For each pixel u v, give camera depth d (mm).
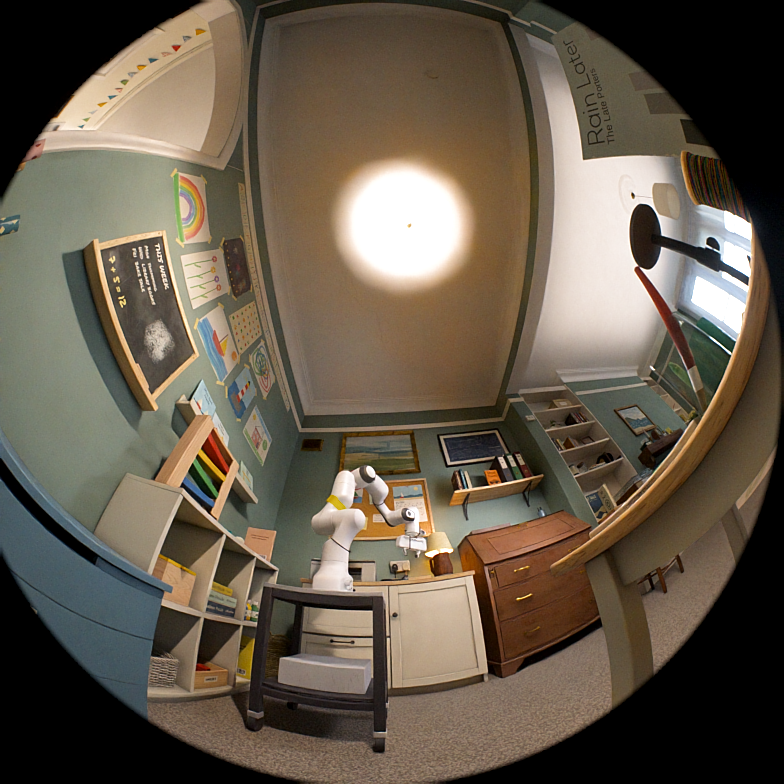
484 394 3020
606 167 1217
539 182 1391
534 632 604
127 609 134
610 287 2104
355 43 750
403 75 1036
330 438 2678
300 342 2606
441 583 1009
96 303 438
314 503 1982
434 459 2350
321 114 1307
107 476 457
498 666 505
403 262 2156
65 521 104
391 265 2174
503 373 2706
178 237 828
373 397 3045
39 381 223
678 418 1686
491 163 1546
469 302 2367
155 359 773
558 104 907
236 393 1479
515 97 992
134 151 349
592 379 2781
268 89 1032
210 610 465
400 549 1596
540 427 2171
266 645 377
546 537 1124
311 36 625
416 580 1040
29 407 176
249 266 1623
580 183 1461
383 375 2865
